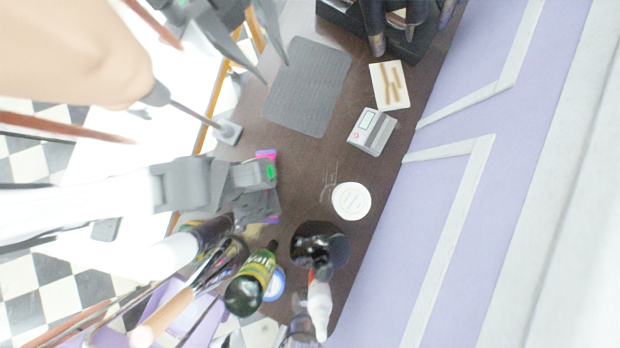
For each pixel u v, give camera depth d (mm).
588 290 121
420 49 512
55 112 1314
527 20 299
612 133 141
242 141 532
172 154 580
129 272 548
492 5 432
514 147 236
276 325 1183
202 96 597
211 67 606
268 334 1179
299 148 530
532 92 245
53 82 132
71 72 134
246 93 545
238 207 366
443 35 561
